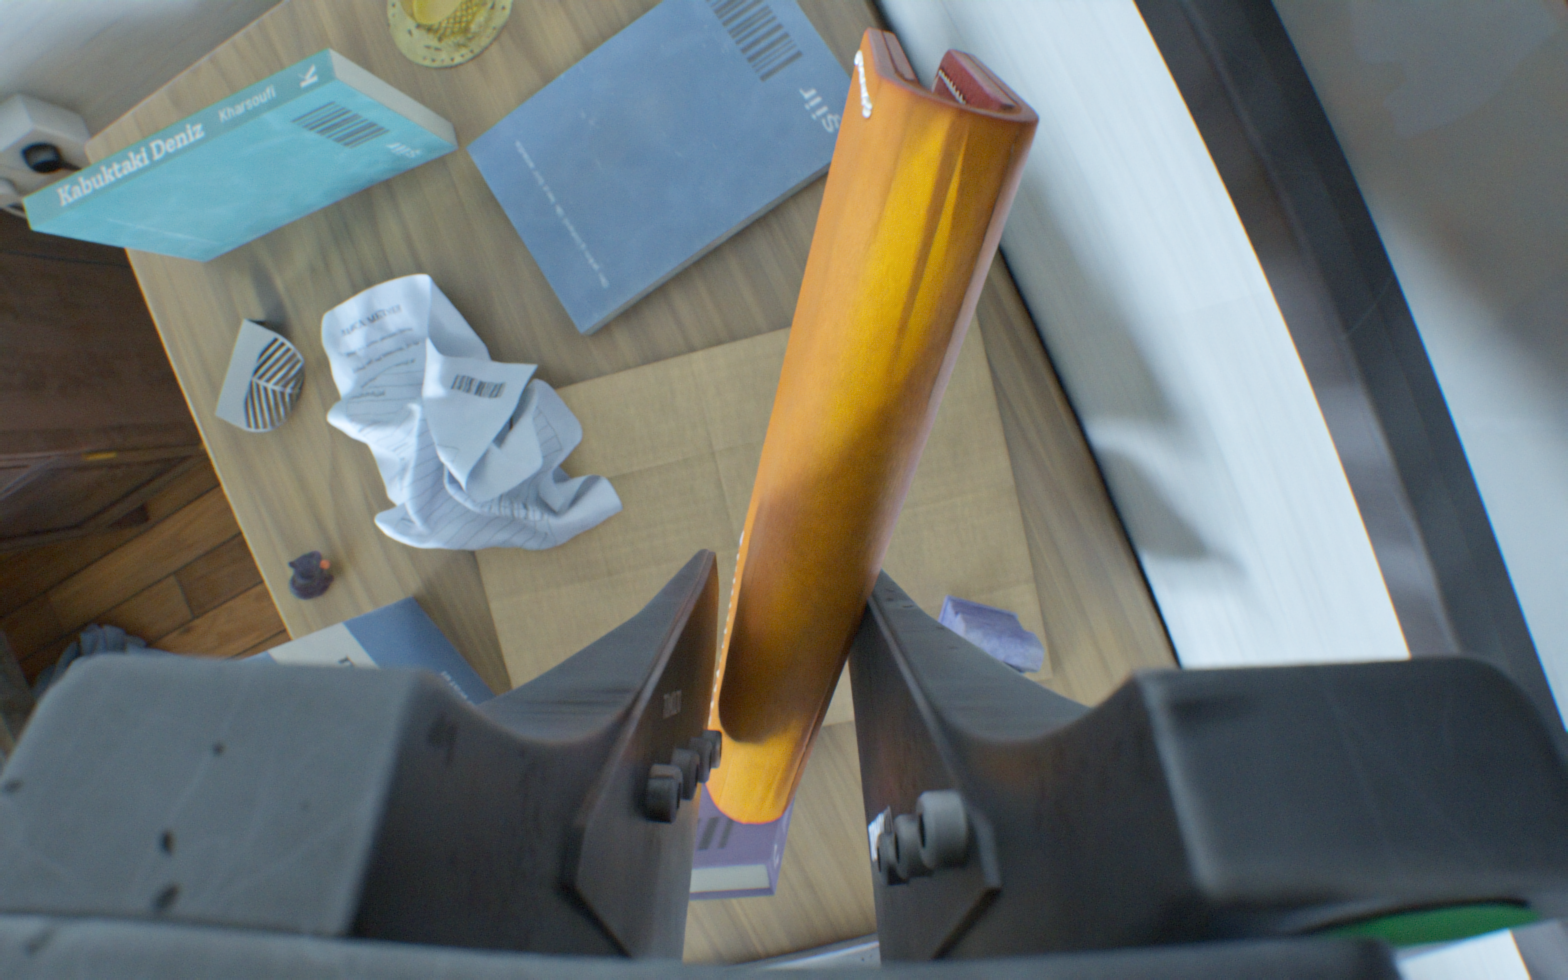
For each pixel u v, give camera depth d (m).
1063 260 0.345
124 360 1.147
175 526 1.527
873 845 0.119
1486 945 0.208
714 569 0.145
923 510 0.456
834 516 0.107
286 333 0.495
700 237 0.445
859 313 0.094
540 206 0.453
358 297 0.471
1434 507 0.127
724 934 0.499
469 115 0.468
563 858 0.059
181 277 0.501
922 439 0.104
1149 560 0.431
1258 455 0.234
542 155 0.450
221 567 1.522
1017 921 0.054
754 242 0.457
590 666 0.092
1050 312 0.409
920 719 0.082
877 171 0.088
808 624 0.116
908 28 0.406
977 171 0.083
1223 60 0.124
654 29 0.436
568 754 0.060
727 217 0.442
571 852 0.060
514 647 0.492
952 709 0.078
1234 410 0.238
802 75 0.430
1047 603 0.457
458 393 0.457
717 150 0.439
